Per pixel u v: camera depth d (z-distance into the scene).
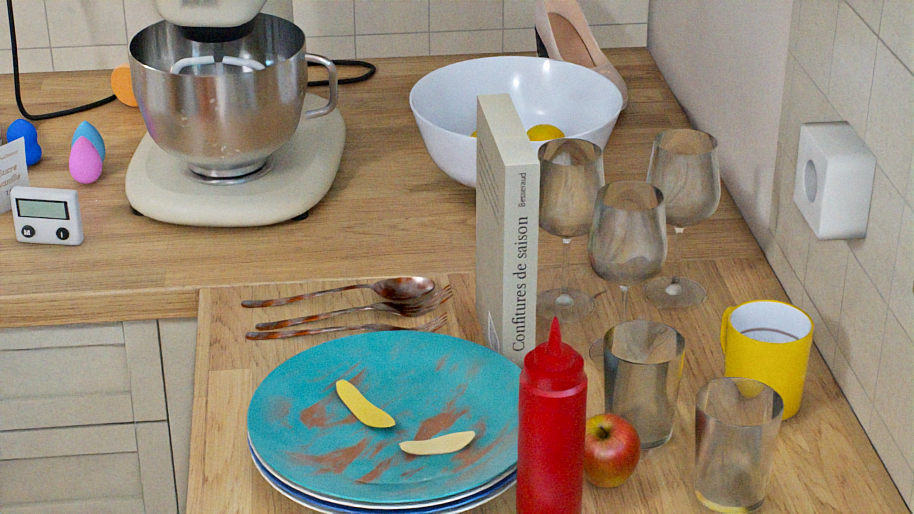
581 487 1.313
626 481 1.403
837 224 1.430
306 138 1.937
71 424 1.787
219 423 1.480
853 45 1.445
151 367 1.762
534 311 1.480
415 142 2.011
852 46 1.448
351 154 1.980
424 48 2.257
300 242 1.783
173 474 1.837
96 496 1.849
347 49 2.245
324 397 1.467
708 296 1.681
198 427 1.474
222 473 1.413
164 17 1.727
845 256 1.497
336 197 1.879
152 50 1.856
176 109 1.737
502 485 1.346
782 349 1.430
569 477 1.291
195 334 1.748
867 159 1.401
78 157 1.881
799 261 1.637
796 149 1.627
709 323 1.633
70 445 1.801
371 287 1.663
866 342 1.454
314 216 1.837
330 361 1.500
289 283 1.704
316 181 1.848
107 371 1.768
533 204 1.424
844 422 1.481
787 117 1.651
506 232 1.434
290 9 1.964
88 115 2.082
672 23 2.132
